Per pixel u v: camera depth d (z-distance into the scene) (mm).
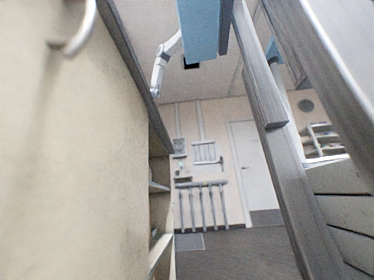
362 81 207
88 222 183
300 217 409
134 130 374
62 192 151
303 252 385
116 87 296
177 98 3524
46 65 149
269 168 500
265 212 2692
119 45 321
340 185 376
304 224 403
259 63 554
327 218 434
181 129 3401
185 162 3128
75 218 164
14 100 119
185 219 2749
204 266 1327
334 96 233
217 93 3465
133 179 336
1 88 112
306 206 415
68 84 173
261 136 531
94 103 219
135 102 403
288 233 435
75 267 160
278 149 478
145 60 2496
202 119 3452
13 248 111
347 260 399
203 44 746
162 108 3637
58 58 164
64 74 169
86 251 176
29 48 135
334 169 385
